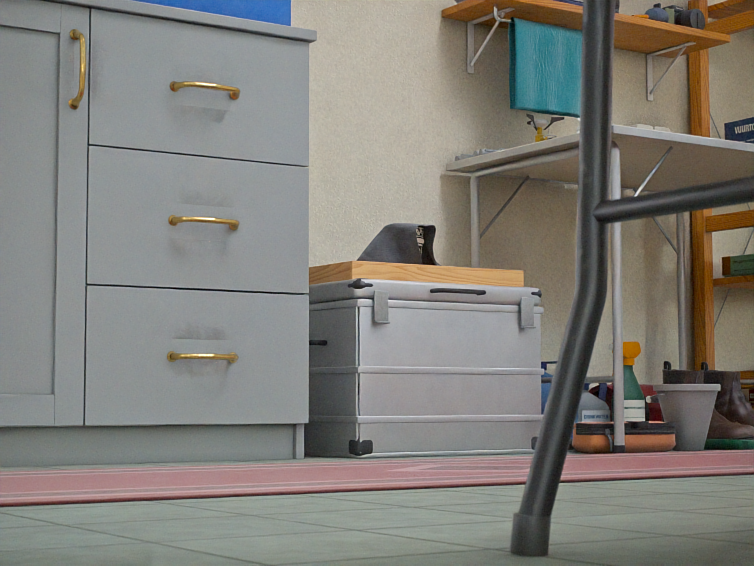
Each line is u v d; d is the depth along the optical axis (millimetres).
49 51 2599
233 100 2791
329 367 2960
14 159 2549
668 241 3878
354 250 3404
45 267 2567
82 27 2629
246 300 2777
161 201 2692
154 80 2701
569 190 3788
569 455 2882
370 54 3467
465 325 3026
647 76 3966
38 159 2574
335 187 3387
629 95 3930
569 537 1227
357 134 3431
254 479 2033
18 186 2550
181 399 2687
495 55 3681
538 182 3731
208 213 2745
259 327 2789
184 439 2720
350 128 3421
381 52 3486
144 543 1181
